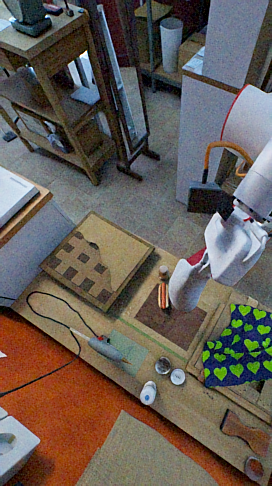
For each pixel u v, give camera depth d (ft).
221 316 2.251
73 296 2.377
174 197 5.490
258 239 0.642
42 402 1.307
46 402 1.329
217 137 3.312
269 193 0.639
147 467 0.746
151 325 2.274
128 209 5.335
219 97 2.796
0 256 1.996
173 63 6.110
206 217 5.286
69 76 4.808
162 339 2.228
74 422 1.307
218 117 3.032
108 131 6.321
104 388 2.010
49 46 3.032
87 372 2.126
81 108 4.308
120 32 3.298
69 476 0.948
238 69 2.430
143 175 5.737
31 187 1.969
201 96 2.909
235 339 2.206
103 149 5.258
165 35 5.535
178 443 1.845
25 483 0.813
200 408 2.011
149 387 1.822
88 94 4.403
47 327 2.253
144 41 5.971
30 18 2.786
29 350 1.843
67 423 1.262
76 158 5.138
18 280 2.354
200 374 2.022
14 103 4.830
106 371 2.111
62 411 1.338
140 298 2.381
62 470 0.955
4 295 2.288
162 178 5.710
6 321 2.136
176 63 6.146
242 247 0.644
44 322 2.271
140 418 1.867
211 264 0.848
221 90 2.712
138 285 2.435
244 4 1.983
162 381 2.087
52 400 1.382
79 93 4.410
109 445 0.764
